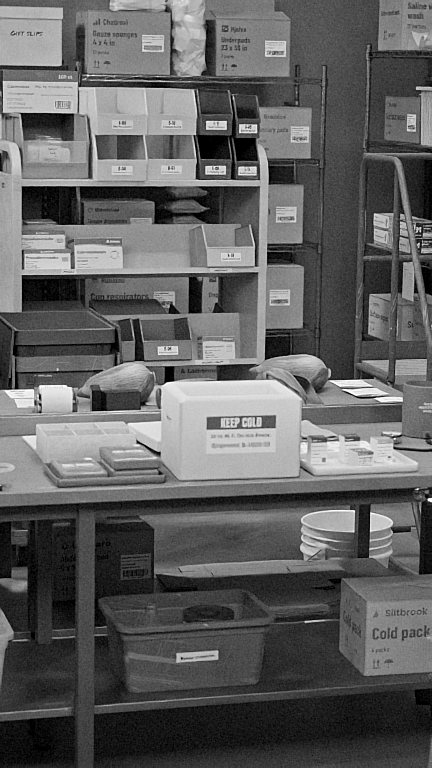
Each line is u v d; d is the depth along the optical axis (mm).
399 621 4744
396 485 4502
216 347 7828
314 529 6021
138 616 4797
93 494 4302
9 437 4888
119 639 4598
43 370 6750
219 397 4394
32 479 4393
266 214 7589
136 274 7537
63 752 5010
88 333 6772
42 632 4965
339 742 5120
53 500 4279
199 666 4607
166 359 7566
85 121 7444
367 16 9384
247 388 4610
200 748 5057
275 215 8864
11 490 4275
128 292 8693
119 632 4566
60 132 7924
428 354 6245
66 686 4632
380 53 8642
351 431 5049
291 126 8781
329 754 5029
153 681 4584
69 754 4997
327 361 9634
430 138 7968
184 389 4575
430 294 9646
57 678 4692
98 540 5372
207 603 4849
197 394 4585
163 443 4578
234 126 7527
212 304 8811
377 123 9492
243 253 7588
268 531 7457
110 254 7587
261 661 4660
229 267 7586
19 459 4615
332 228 9521
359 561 5866
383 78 9461
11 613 5244
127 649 4554
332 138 9441
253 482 4404
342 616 4916
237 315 7945
